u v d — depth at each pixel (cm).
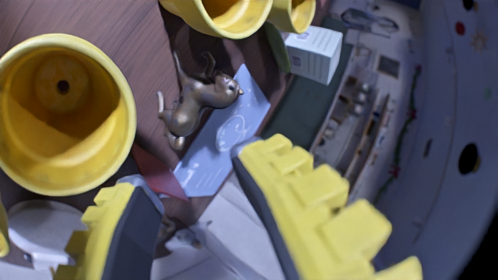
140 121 21.0
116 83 9.0
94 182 9.2
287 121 278.5
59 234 12.8
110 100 11.4
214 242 62.6
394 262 69.4
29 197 10.5
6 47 6.7
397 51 265.7
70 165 9.5
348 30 282.5
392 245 96.5
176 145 19.9
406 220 103.4
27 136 7.2
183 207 36.5
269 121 299.1
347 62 264.7
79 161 10.1
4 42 6.4
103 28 13.8
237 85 16.6
